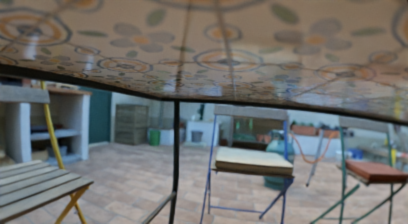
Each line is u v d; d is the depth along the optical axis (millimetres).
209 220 1033
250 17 86
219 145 4068
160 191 1430
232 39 121
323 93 251
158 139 3468
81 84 308
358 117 428
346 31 68
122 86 412
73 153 2065
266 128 3952
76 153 2043
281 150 1469
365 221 743
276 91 311
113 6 82
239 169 649
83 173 1606
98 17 93
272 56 142
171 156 2704
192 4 81
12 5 56
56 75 250
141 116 3463
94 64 209
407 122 301
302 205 1176
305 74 173
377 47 65
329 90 220
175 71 241
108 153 2532
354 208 962
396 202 792
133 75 280
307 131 3389
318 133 3313
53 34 108
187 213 1111
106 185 1417
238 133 4181
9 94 383
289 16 75
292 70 169
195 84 335
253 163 653
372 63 88
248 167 640
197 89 399
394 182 383
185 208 1176
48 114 528
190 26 107
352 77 137
